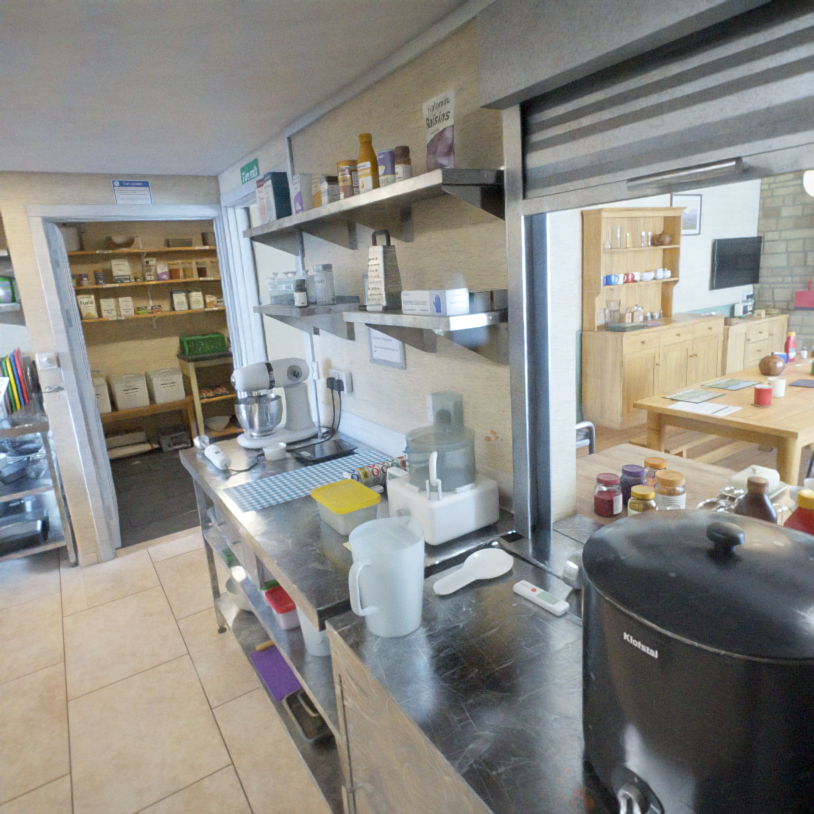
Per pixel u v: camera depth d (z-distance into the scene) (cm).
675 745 62.3
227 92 190.2
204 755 195.4
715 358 580.3
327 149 215.3
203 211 337.2
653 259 569.2
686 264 607.2
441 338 174.8
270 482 196.3
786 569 65.3
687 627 59.5
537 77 106.7
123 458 542.1
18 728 214.0
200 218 342.5
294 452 222.4
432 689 95.2
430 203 166.9
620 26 90.9
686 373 556.3
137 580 314.9
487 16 114.4
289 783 182.2
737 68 85.4
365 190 161.8
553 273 137.4
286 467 210.7
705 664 58.0
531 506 149.2
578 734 84.2
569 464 151.8
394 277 165.0
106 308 518.1
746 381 346.2
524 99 117.5
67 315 320.5
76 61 155.8
